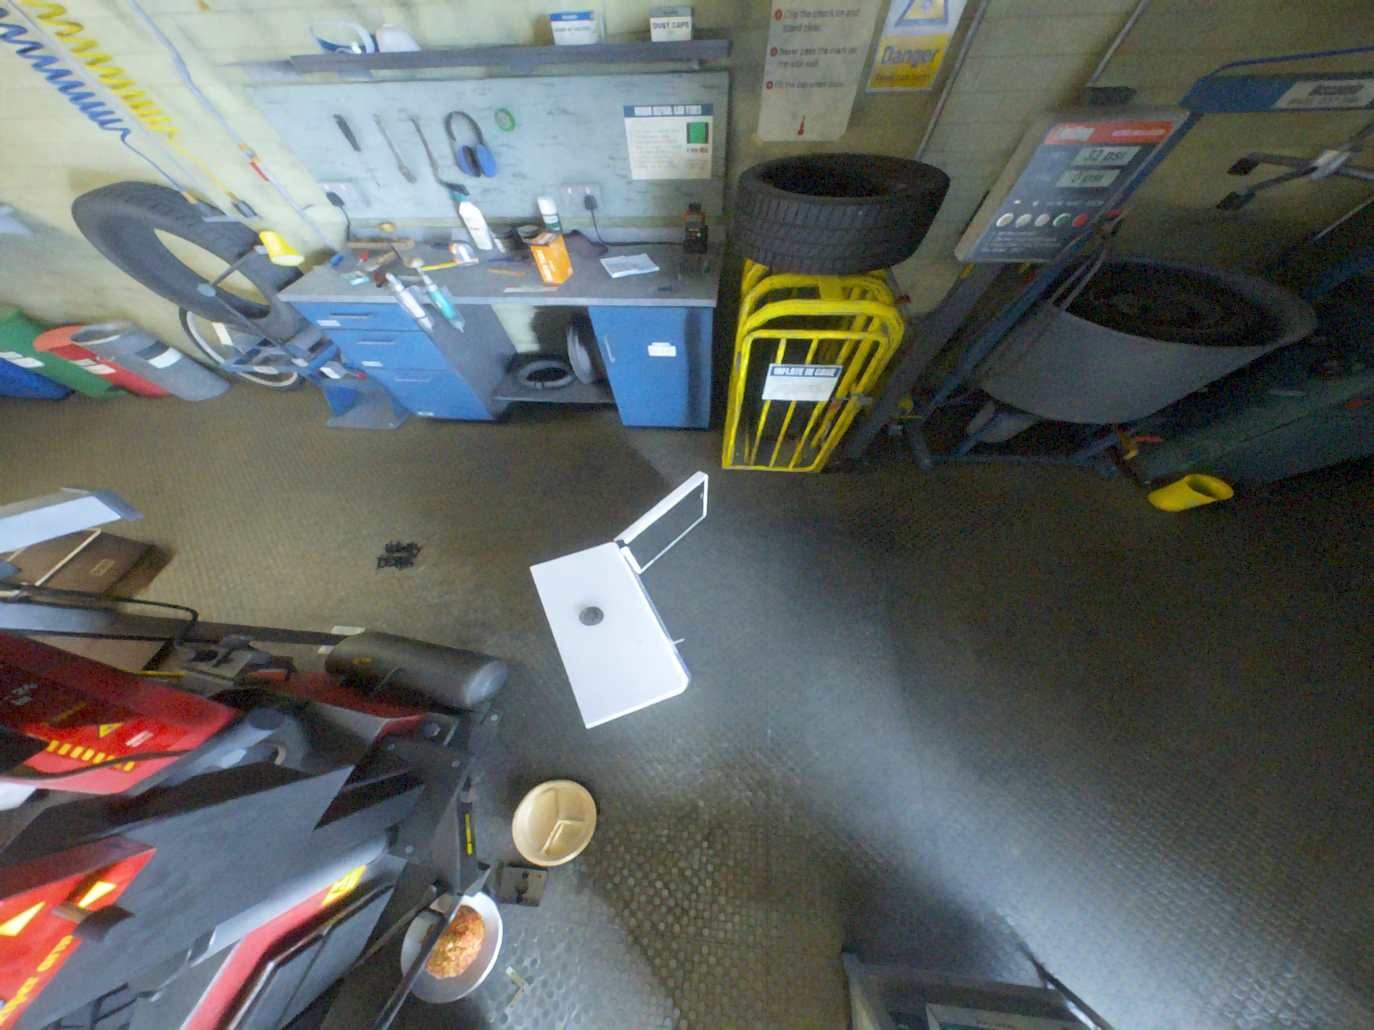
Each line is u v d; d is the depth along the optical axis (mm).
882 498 1858
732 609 1557
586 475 2000
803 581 1619
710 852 1129
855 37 1082
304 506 1936
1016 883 1072
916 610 1532
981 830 1140
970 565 1639
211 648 975
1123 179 798
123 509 590
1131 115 712
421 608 1600
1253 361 1441
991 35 1061
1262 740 1248
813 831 1150
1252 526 1708
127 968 385
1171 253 1537
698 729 1314
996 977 975
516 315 2062
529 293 1398
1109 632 1460
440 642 1514
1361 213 1369
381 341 1642
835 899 1065
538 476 2006
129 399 2501
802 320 1956
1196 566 1605
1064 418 1539
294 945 769
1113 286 1455
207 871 433
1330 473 1865
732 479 1955
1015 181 816
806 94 1195
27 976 288
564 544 1760
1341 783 1178
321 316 1539
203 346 2305
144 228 1493
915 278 1710
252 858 479
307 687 1043
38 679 535
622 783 1232
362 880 953
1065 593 1555
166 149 1466
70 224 1775
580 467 2034
